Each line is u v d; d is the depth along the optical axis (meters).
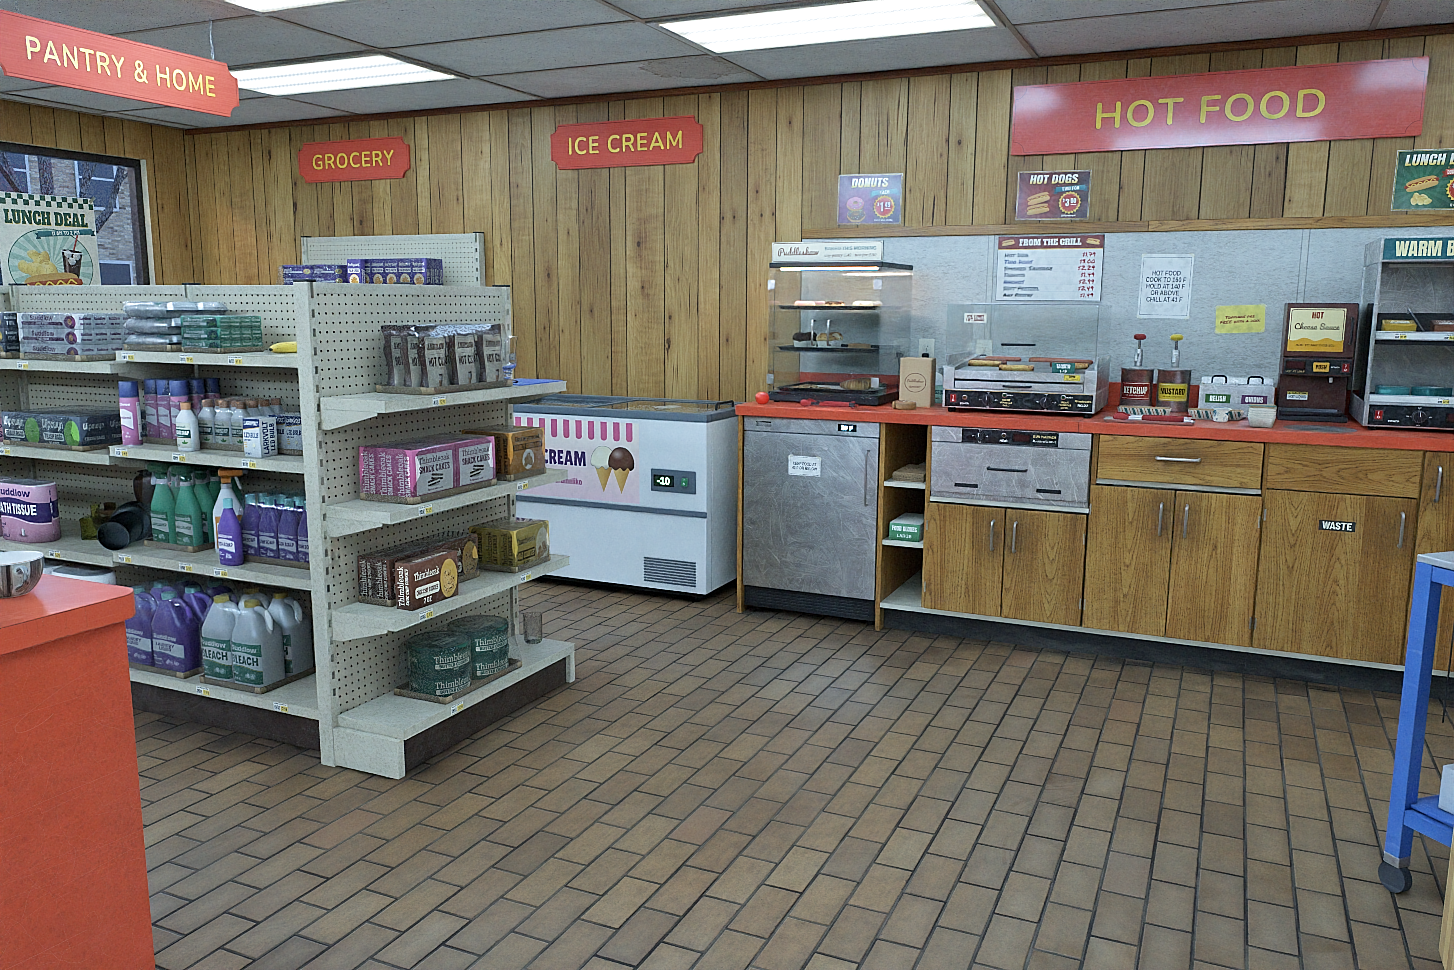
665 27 4.111
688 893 2.498
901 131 4.900
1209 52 4.340
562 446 5.041
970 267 4.856
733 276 5.338
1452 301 4.075
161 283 6.602
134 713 3.565
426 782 3.066
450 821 2.837
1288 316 4.057
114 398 3.975
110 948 1.749
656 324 5.550
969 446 4.226
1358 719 3.576
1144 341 4.604
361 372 3.164
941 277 4.915
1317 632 3.818
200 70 3.980
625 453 4.907
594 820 2.847
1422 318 4.025
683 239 5.419
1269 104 4.277
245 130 6.471
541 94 5.505
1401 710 2.464
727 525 4.999
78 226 6.178
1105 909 2.442
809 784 3.068
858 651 4.246
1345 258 4.259
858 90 4.953
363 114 6.094
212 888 2.507
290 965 2.218
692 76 5.042
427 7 3.885
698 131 5.286
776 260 4.691
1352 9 3.843
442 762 3.200
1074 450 4.066
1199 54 4.369
